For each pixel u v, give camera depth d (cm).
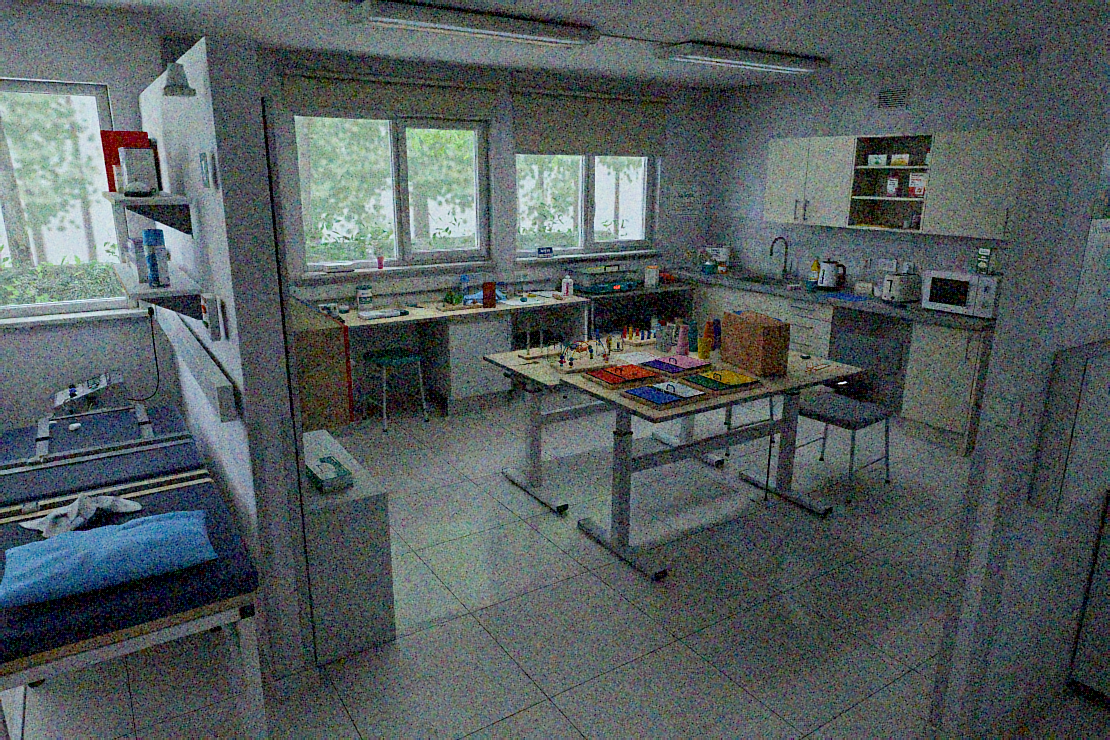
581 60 503.6
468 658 272.0
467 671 265.0
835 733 237.1
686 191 680.8
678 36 411.0
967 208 469.9
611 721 241.5
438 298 565.7
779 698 252.6
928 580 326.5
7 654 171.2
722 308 626.7
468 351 526.6
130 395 391.6
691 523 377.6
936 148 481.1
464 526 372.6
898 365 411.3
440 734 235.4
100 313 375.3
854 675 264.5
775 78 592.6
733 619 297.0
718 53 433.7
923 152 518.1
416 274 551.3
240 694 252.5
